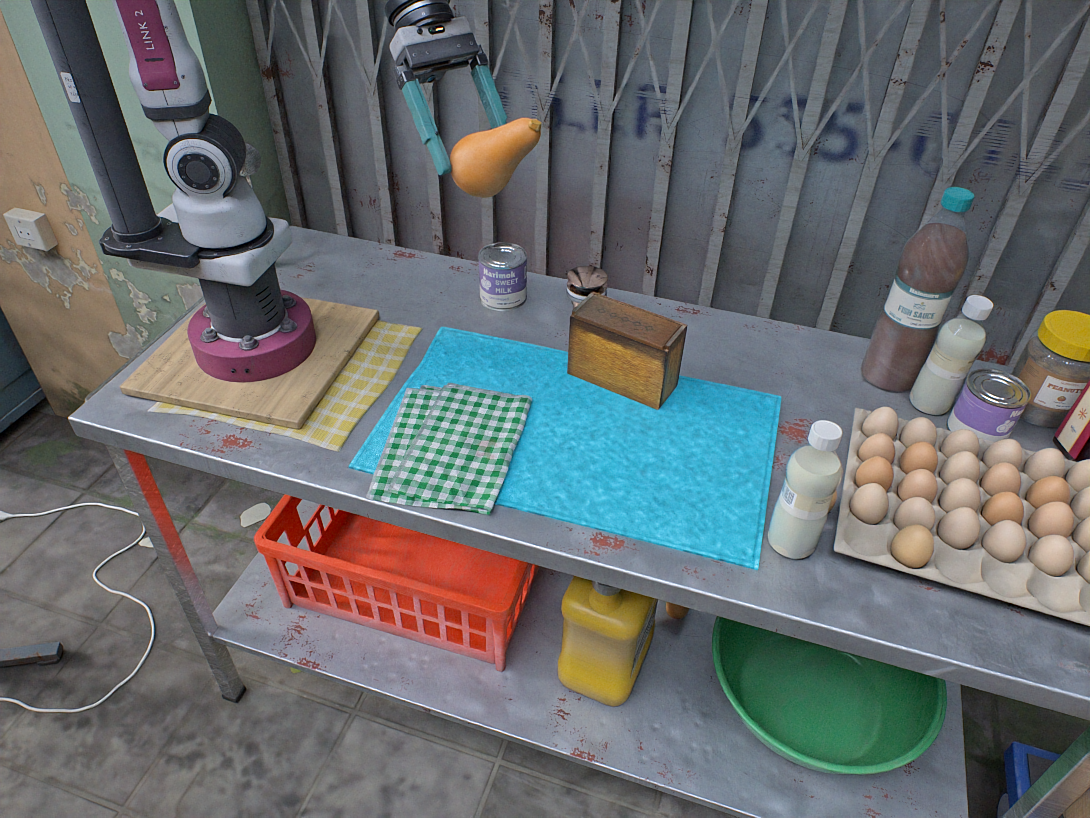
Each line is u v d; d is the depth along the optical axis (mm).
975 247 1279
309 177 1606
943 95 1135
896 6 1108
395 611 1396
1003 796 1436
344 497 997
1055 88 1098
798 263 1391
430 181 1494
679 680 1408
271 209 1619
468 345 1216
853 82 1185
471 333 1239
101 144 941
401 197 1566
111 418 1087
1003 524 903
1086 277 1254
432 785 1484
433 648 1446
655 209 1386
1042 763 1363
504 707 1365
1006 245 1262
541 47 1273
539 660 1432
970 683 848
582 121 1354
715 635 1339
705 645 1461
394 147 1501
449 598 1288
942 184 1212
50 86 1486
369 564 1577
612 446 1060
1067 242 1222
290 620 1483
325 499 1013
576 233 1493
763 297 1427
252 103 1490
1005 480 966
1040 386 1075
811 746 1322
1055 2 1049
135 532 1910
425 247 1624
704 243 1424
